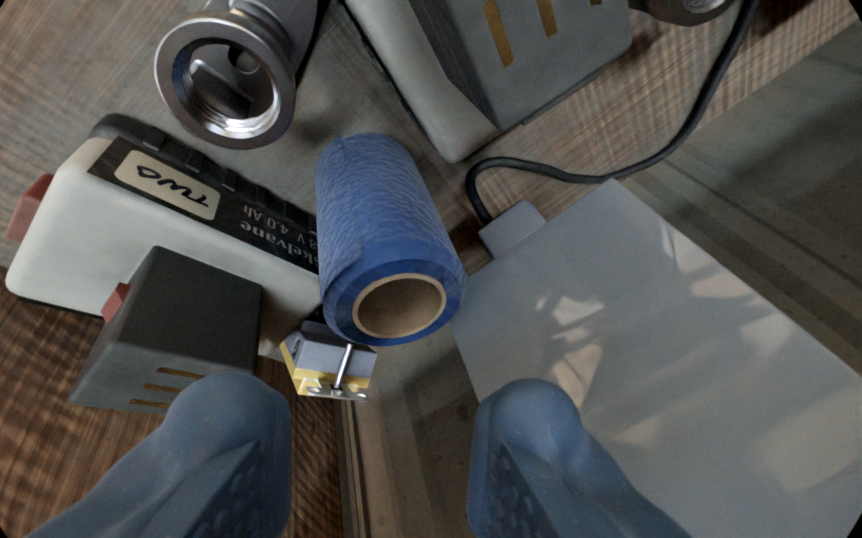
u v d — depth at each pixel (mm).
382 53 118
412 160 184
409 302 153
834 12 208
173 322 125
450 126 140
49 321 187
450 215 238
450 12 73
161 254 139
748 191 237
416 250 117
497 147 212
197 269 147
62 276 139
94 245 134
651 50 195
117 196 126
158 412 136
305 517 236
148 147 147
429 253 120
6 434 150
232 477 52
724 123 275
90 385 116
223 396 59
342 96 170
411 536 256
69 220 126
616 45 86
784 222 218
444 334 334
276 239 170
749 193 237
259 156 179
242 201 170
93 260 138
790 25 207
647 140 238
